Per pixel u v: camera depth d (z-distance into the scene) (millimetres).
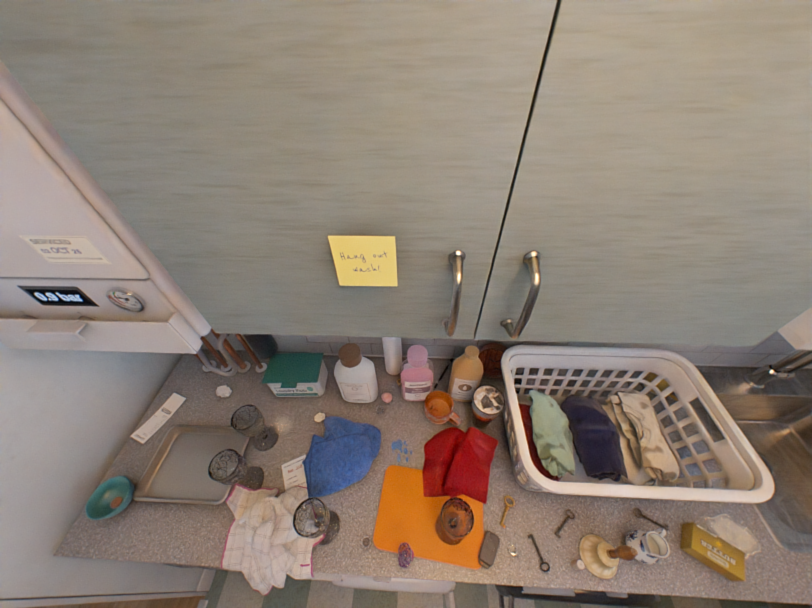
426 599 1323
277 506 746
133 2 220
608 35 221
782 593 666
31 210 391
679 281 389
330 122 272
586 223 334
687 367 780
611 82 241
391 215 338
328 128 276
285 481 838
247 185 320
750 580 681
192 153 298
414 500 798
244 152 295
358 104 261
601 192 308
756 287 390
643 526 752
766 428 1072
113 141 293
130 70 250
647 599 869
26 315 567
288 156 296
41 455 744
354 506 795
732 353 1005
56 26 232
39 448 740
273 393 1021
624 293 409
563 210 324
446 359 1098
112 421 917
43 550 752
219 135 284
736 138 266
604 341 489
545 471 806
